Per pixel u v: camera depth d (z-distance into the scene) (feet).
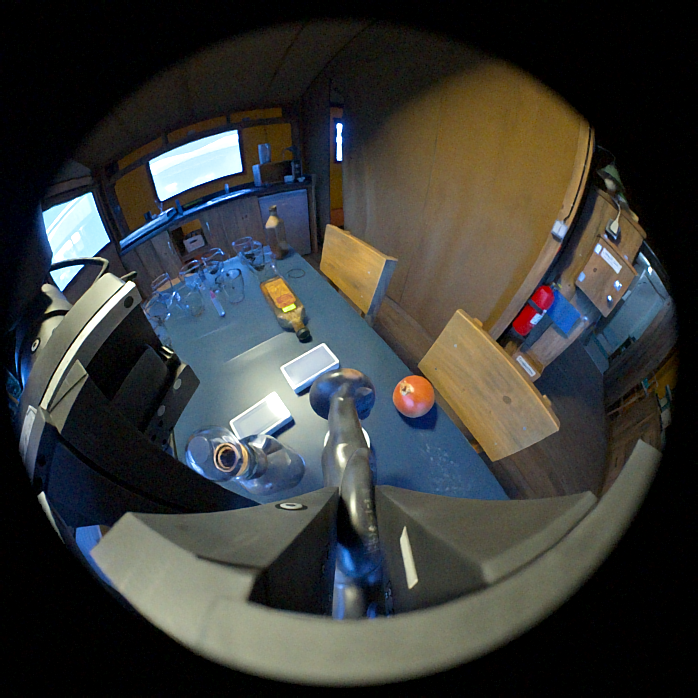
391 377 1.365
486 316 3.197
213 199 4.687
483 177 1.806
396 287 5.329
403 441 1.103
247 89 1.764
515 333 2.992
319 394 0.541
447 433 1.110
